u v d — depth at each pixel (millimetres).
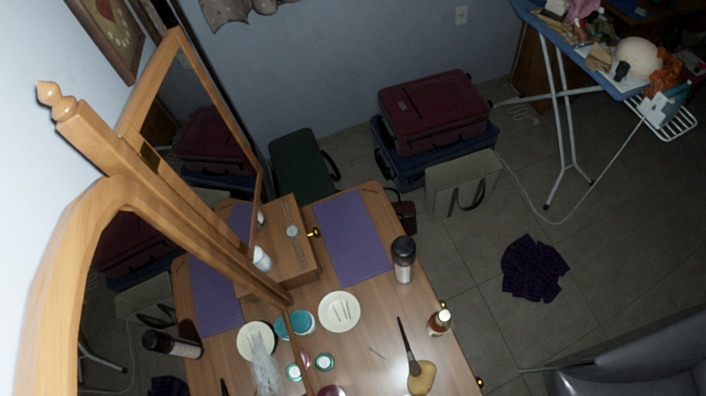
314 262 837
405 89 1664
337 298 869
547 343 1363
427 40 1738
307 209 1030
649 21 1361
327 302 863
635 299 1370
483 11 1675
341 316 846
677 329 692
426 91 1624
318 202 1037
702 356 687
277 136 1940
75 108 254
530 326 1420
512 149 1941
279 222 909
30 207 251
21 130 260
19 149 253
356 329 828
